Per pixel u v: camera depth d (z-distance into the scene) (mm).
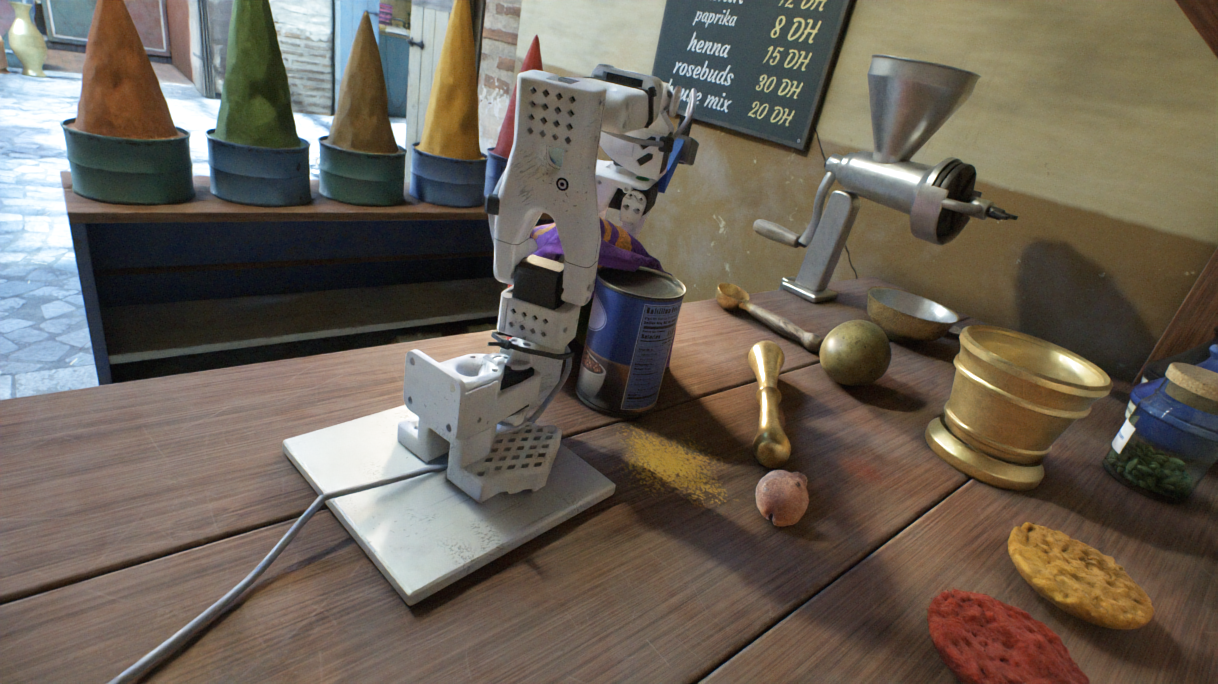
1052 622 406
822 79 1172
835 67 1165
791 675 329
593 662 313
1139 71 843
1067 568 414
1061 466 611
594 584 358
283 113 1296
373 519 356
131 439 389
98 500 342
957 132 1023
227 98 1241
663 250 1572
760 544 418
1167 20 815
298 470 394
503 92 2025
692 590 369
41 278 2192
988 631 352
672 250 1549
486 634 315
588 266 402
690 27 1390
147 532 329
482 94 2129
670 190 1525
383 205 1474
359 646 295
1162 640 412
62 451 369
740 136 1348
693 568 386
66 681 256
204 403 435
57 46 6405
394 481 378
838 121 1175
